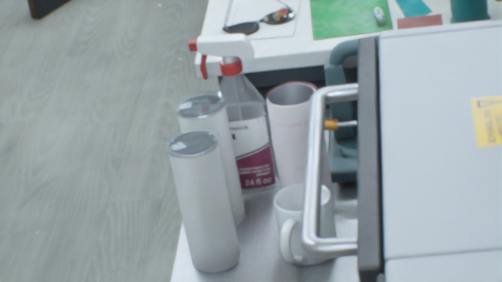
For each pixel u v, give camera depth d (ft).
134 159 13.093
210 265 6.599
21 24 16.374
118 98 14.266
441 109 3.486
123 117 13.879
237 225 6.954
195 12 15.879
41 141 13.704
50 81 14.877
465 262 2.900
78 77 14.854
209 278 6.589
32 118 14.175
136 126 13.668
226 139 6.726
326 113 7.831
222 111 6.659
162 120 13.693
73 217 12.344
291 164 6.724
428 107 3.505
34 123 14.069
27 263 11.800
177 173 6.383
